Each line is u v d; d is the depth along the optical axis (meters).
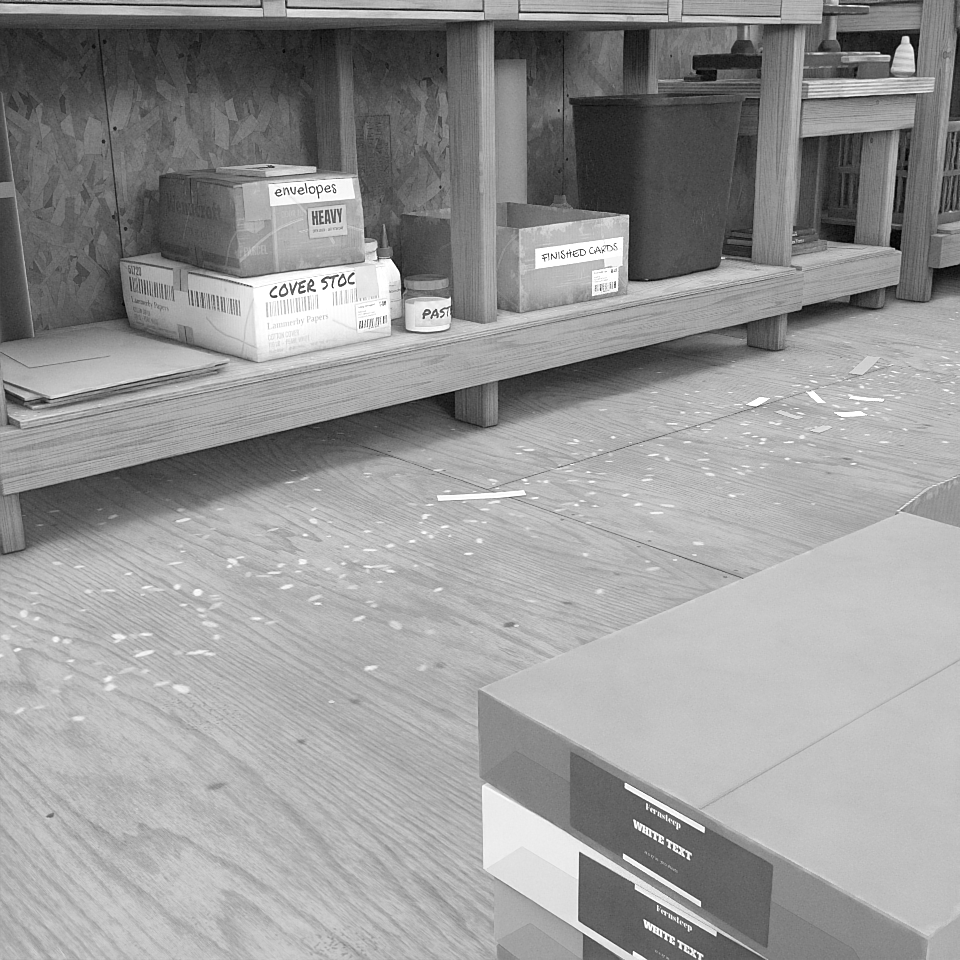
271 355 2.017
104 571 1.703
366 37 2.677
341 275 2.077
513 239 2.329
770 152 2.804
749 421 2.357
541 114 3.065
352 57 2.666
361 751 1.245
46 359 1.945
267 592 1.626
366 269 2.111
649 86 3.022
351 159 2.495
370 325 2.141
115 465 1.804
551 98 3.075
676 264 2.712
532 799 0.688
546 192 3.137
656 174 2.585
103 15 1.660
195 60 2.429
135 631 1.519
